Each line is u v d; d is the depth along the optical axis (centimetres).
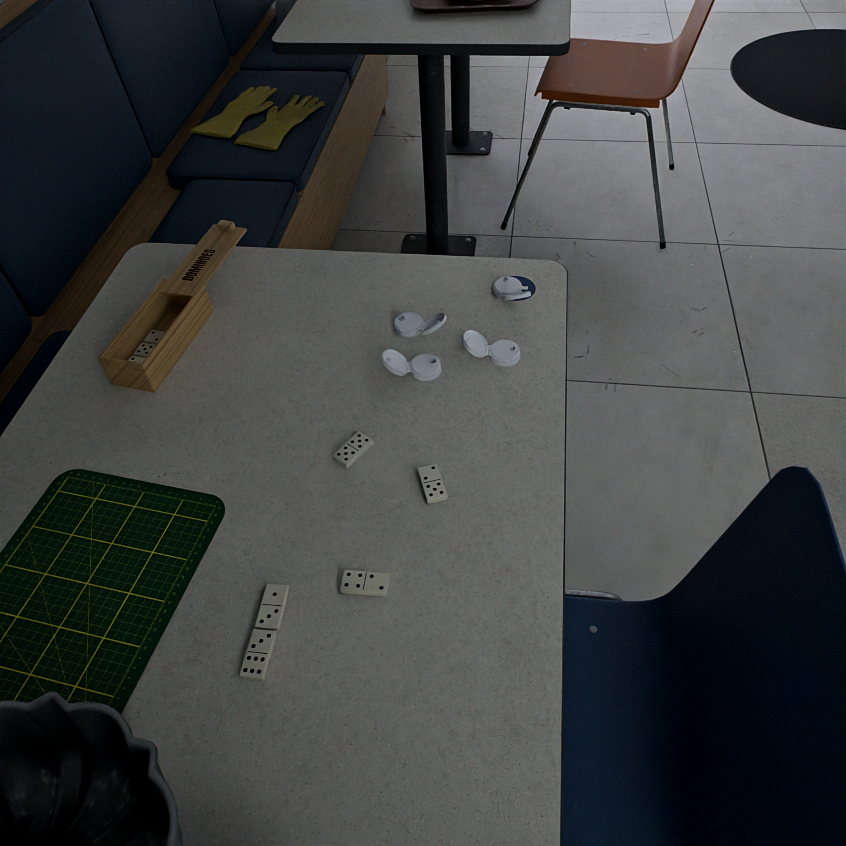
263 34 249.4
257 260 112.9
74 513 81.9
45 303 148.8
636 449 178.8
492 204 254.1
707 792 80.6
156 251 115.8
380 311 103.4
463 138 278.7
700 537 161.5
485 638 70.1
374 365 96.1
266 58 234.5
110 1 167.2
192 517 80.8
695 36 193.8
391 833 59.4
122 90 173.0
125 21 173.2
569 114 295.4
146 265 113.4
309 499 82.1
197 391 94.4
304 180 190.2
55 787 61.8
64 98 152.7
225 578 75.8
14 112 138.8
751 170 261.0
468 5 178.9
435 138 204.1
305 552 77.5
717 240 234.4
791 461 174.2
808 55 320.3
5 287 137.9
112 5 168.0
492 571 74.9
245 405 92.3
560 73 218.5
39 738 60.9
